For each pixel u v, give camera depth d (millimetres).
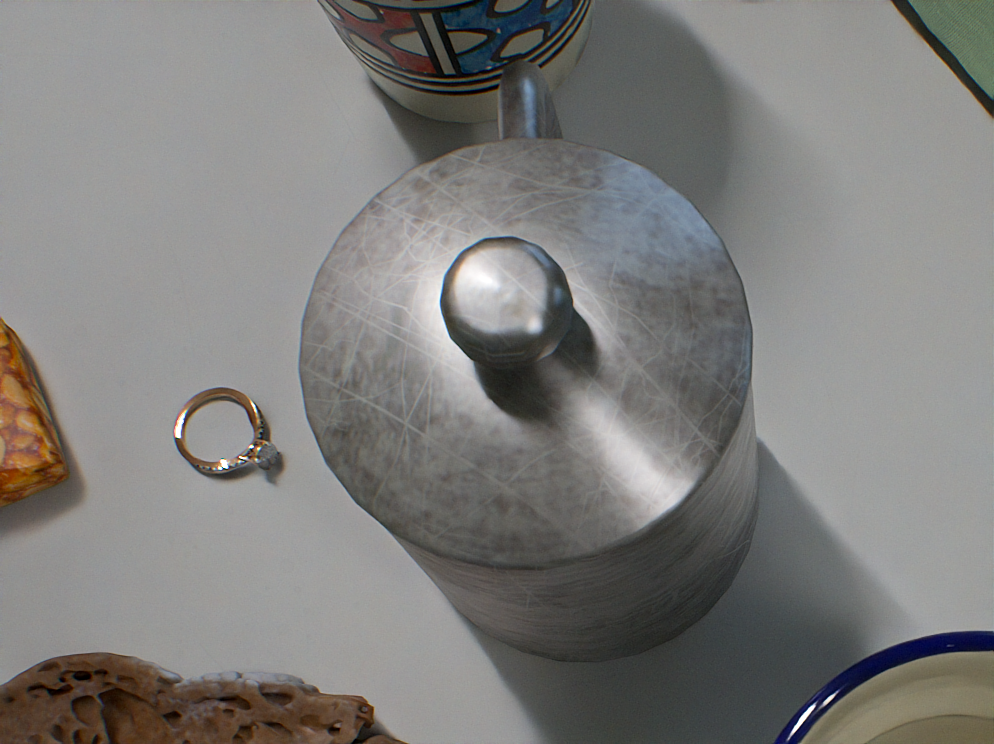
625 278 342
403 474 339
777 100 468
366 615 442
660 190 352
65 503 447
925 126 466
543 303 318
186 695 421
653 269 345
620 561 354
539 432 336
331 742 421
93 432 450
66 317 456
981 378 454
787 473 449
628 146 465
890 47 471
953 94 468
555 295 319
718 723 437
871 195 463
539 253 320
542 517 338
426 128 466
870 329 456
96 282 458
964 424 451
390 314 342
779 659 440
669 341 342
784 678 439
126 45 470
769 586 443
